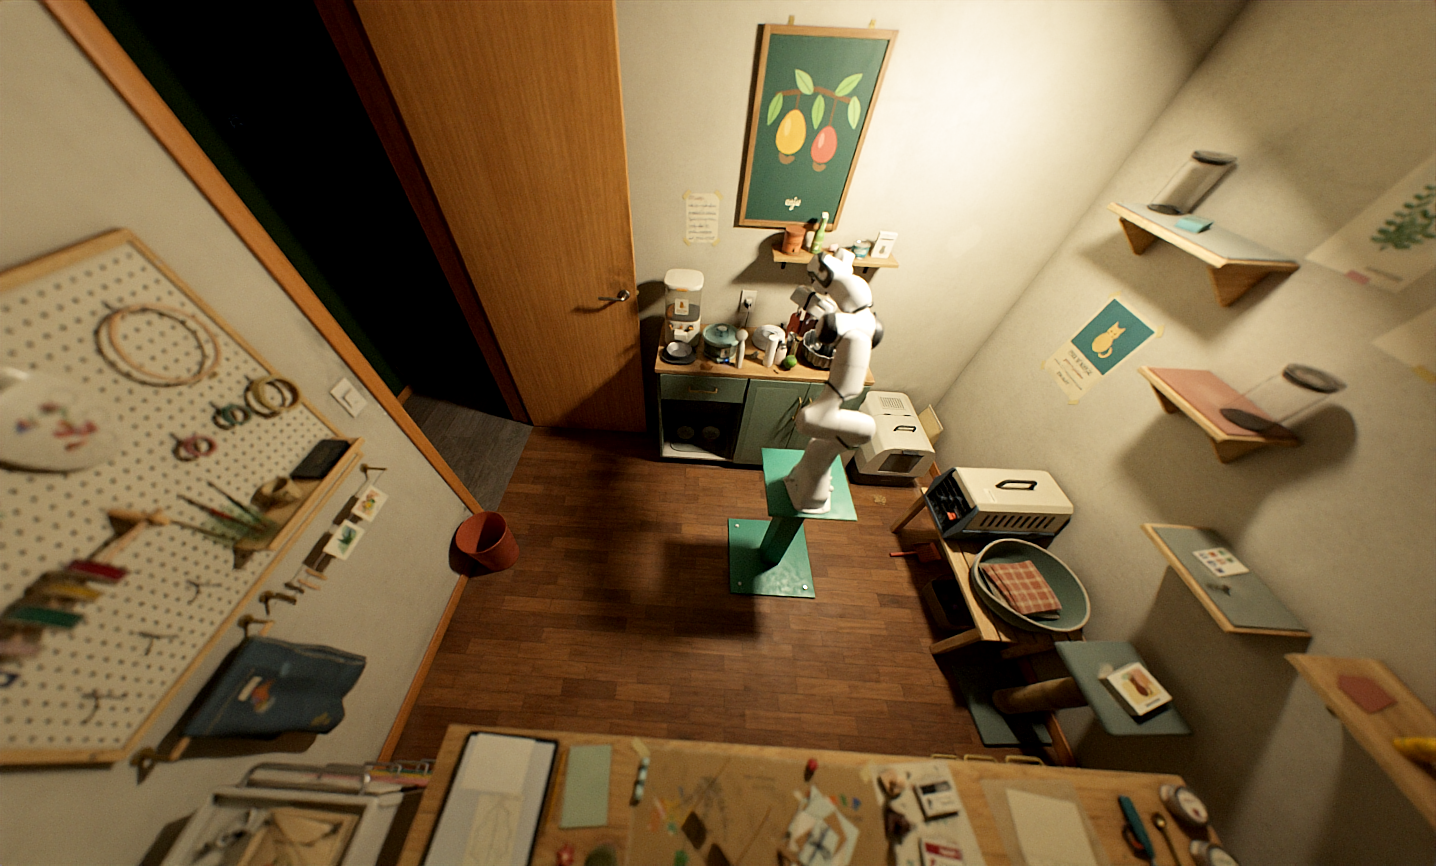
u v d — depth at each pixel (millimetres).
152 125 743
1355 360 918
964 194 1568
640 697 1642
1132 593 1342
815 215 1648
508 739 940
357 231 4666
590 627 1818
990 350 2060
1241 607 988
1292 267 1012
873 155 1484
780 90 1345
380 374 2548
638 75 1344
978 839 858
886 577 2025
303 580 1032
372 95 1333
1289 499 1005
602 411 2491
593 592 1925
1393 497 858
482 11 1143
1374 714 790
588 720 1584
